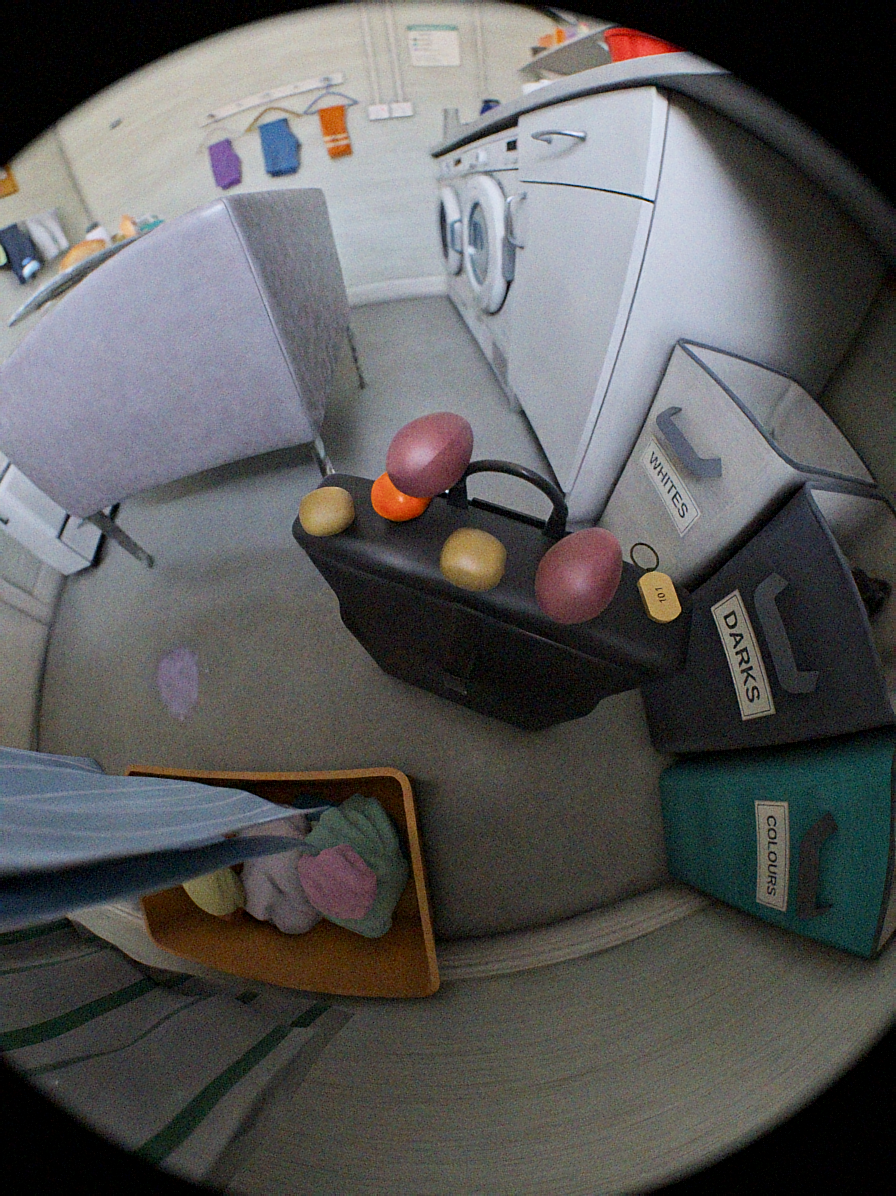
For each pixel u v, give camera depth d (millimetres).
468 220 624
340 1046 190
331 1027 131
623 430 516
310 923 382
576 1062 129
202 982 153
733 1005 108
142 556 791
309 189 332
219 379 373
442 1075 144
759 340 281
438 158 627
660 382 410
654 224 174
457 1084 128
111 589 826
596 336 381
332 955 367
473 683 407
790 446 385
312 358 466
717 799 366
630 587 269
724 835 333
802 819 197
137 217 489
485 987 318
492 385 1013
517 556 287
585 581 214
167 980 134
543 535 293
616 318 319
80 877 65
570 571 217
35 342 173
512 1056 163
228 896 366
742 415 252
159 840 105
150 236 147
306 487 881
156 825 117
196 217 152
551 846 529
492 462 241
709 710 404
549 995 268
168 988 123
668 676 252
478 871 523
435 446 219
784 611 256
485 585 252
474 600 286
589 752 590
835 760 176
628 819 531
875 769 116
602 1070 105
